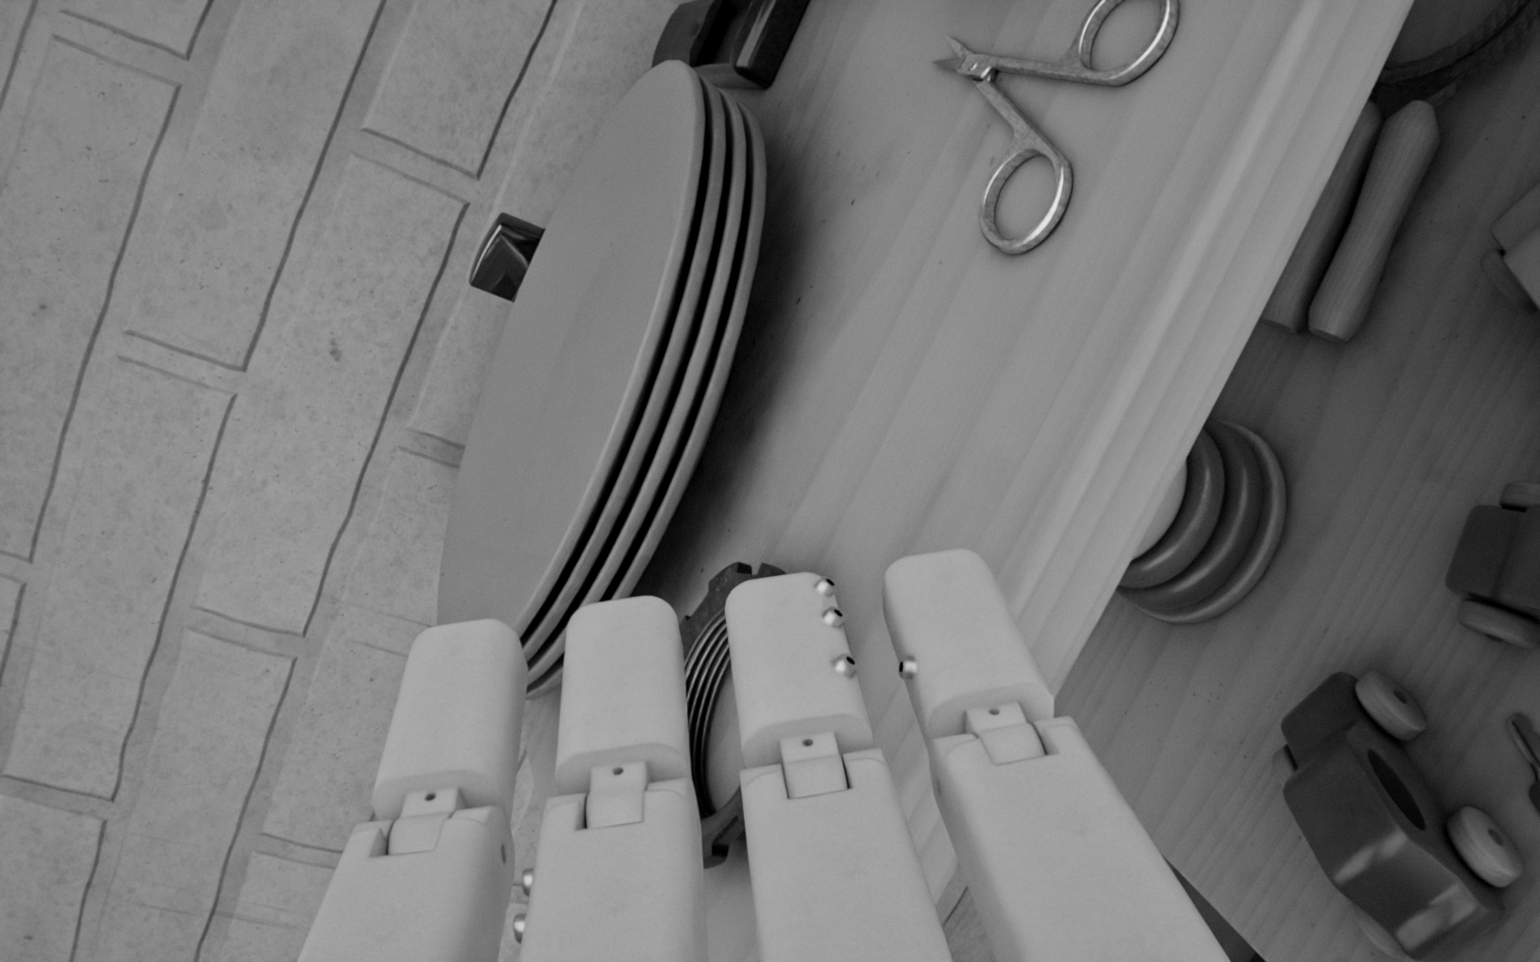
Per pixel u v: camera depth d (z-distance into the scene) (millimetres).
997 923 90
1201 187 168
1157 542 542
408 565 573
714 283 273
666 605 137
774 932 86
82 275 474
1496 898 376
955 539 197
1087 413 176
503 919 105
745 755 116
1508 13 482
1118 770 589
